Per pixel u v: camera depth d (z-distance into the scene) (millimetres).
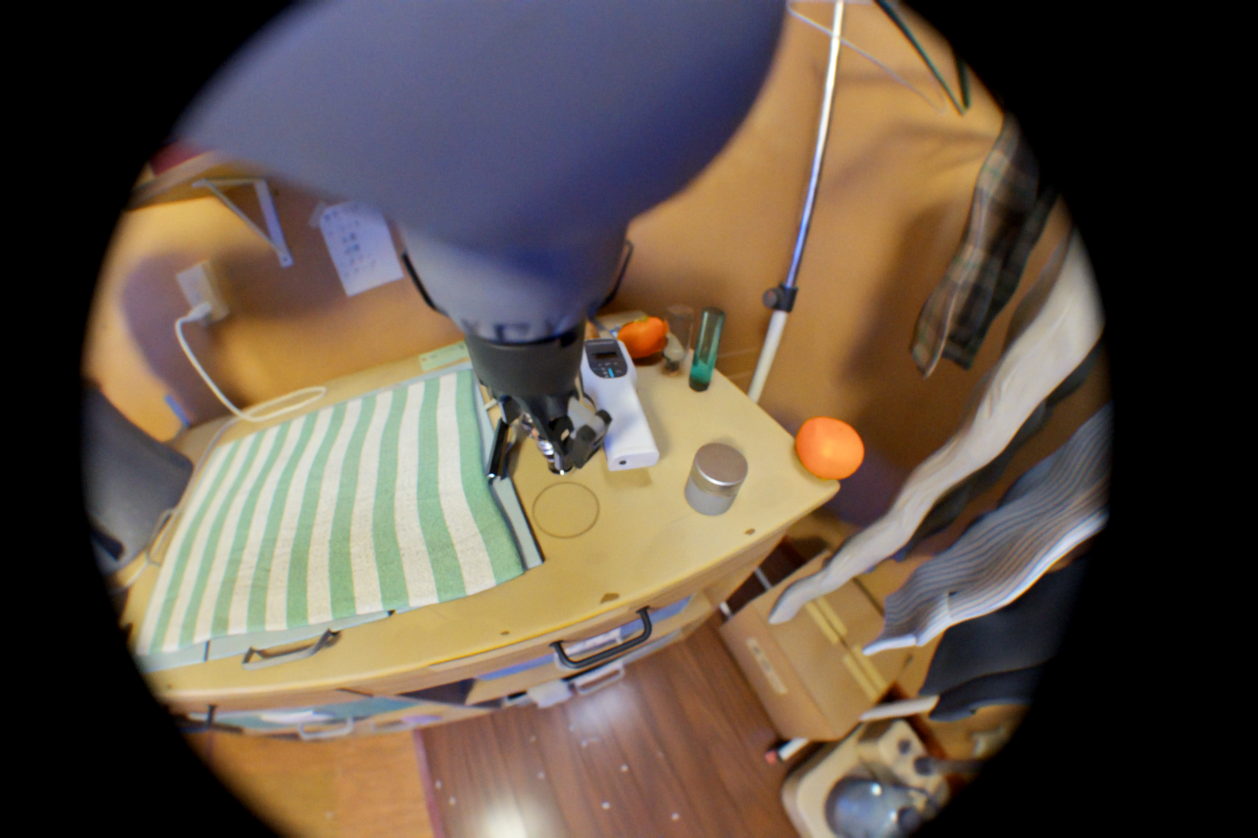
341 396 439
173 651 131
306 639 183
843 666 484
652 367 479
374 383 462
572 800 521
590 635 323
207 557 207
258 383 440
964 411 203
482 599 229
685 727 657
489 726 657
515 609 225
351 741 557
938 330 204
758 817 449
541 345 159
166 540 215
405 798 475
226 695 132
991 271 189
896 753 372
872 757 408
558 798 524
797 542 979
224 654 148
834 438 281
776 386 942
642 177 54
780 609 388
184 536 216
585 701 723
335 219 359
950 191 331
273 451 333
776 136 506
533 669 523
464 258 97
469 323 130
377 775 504
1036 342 107
